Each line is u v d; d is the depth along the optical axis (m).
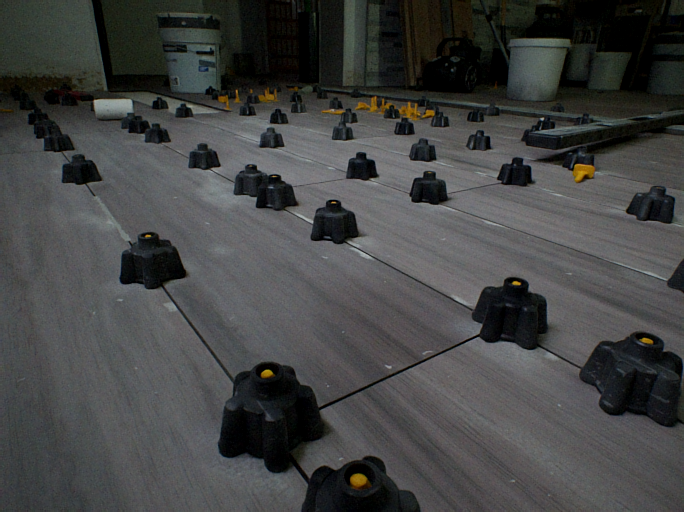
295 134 1.236
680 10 5.884
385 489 0.191
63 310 0.377
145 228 0.556
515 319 0.340
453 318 0.377
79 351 0.326
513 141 1.197
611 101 2.456
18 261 0.463
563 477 0.235
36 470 0.233
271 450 0.231
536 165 0.930
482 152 1.048
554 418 0.274
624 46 3.567
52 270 0.445
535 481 0.233
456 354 0.331
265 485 0.228
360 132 1.290
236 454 0.243
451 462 0.243
